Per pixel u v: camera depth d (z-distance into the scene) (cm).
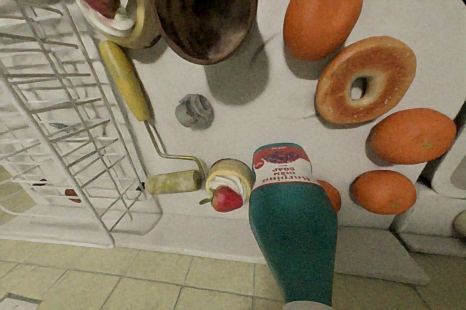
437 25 16.6
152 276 27.6
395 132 18.2
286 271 10.4
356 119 19.3
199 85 22.9
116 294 25.8
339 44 15.2
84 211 40.3
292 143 24.0
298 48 15.7
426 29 16.8
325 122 22.5
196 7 17.9
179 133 27.0
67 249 33.6
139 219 36.5
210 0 17.9
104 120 25.5
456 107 19.5
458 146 21.4
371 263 24.8
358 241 27.9
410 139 17.4
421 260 26.5
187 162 29.6
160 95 24.5
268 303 23.1
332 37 14.4
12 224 38.7
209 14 18.5
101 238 32.9
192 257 30.0
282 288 10.4
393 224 30.3
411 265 24.3
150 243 30.9
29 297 27.1
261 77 21.2
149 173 32.4
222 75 21.8
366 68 16.8
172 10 14.4
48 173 37.5
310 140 24.1
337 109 19.2
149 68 22.9
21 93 26.0
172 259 29.9
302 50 15.7
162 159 30.2
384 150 19.3
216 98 23.4
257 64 20.5
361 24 17.3
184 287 25.7
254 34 19.1
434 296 22.7
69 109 28.3
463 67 17.7
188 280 26.6
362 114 19.0
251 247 28.6
